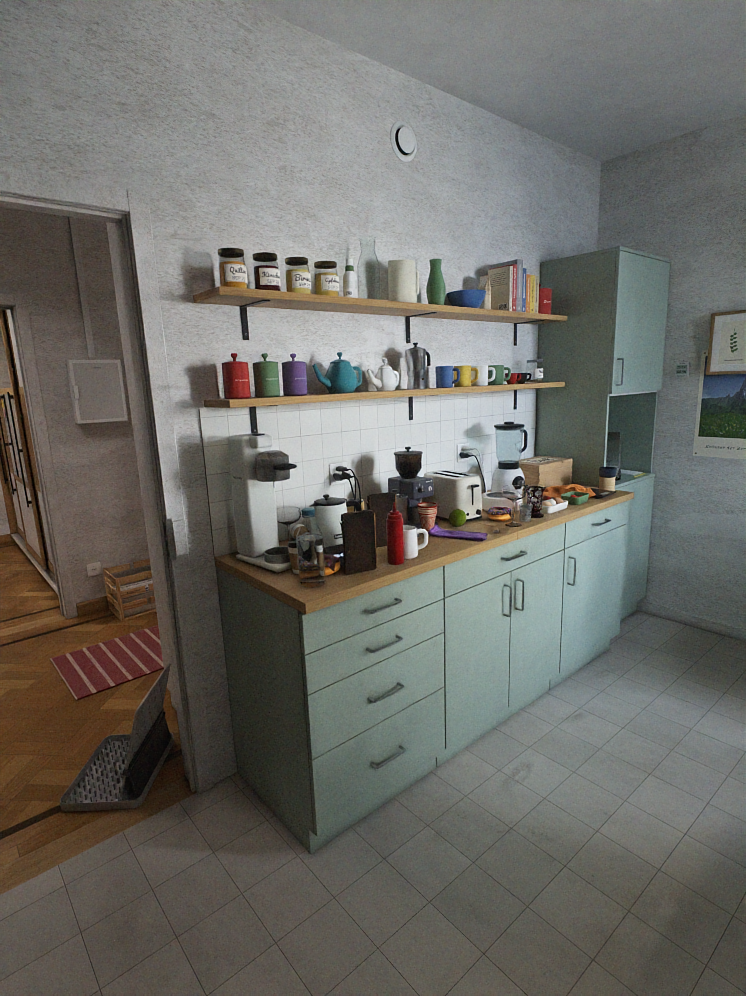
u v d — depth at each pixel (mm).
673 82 2370
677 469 3194
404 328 2421
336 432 2250
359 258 2212
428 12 1859
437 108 2367
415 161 2329
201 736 2036
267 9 1814
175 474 1835
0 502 5569
